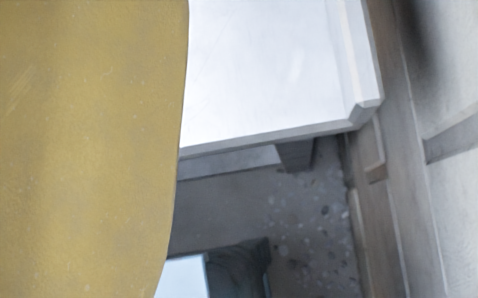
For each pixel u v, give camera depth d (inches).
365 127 29.40
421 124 17.12
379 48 22.18
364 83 12.64
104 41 3.62
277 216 49.83
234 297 19.46
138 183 3.88
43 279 3.48
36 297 3.45
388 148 24.28
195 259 13.76
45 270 3.48
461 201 14.19
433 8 13.65
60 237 3.53
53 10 3.40
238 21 15.69
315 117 15.42
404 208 22.94
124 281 3.85
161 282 13.77
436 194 16.71
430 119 15.92
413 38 16.17
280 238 49.71
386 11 19.57
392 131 22.63
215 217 50.14
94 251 3.67
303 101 15.46
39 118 3.39
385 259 31.09
